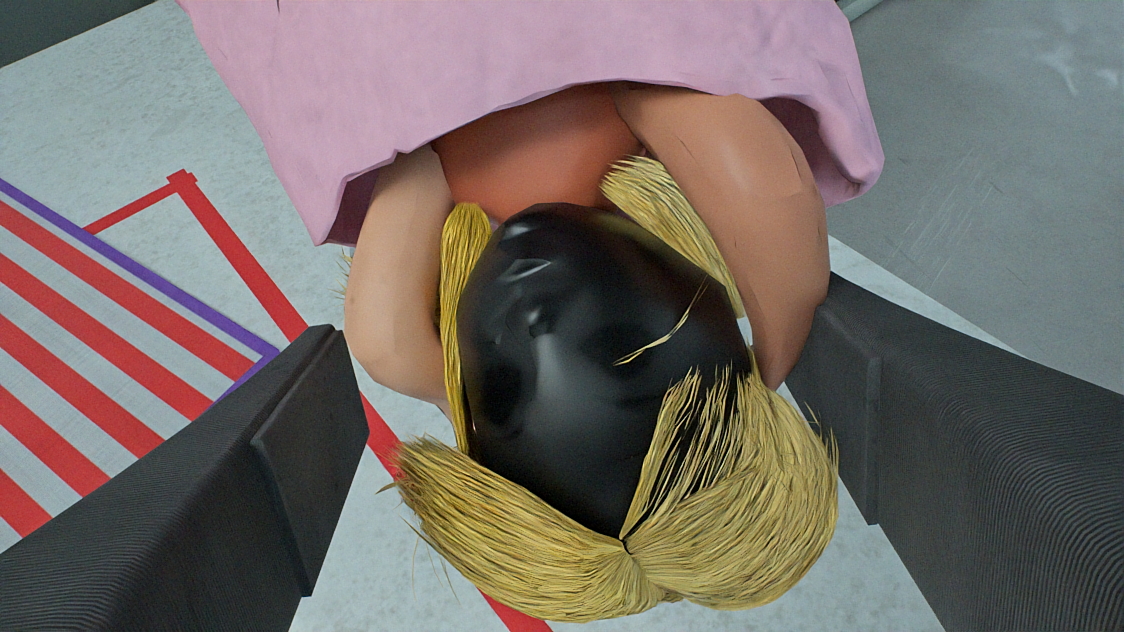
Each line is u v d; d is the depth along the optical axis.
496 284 0.080
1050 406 0.054
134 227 0.510
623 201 0.088
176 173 0.543
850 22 1.982
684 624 0.316
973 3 1.987
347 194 0.115
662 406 0.075
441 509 0.084
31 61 0.668
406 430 0.388
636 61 0.076
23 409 0.415
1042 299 1.365
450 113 0.079
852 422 0.075
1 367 0.436
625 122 0.088
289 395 0.078
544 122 0.087
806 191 0.073
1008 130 1.660
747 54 0.076
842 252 0.437
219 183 0.531
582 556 0.075
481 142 0.090
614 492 0.076
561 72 0.077
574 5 0.074
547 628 0.320
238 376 0.416
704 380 0.079
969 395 0.058
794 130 0.101
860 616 0.311
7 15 1.152
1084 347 1.294
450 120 0.080
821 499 0.078
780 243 0.074
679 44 0.076
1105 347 1.290
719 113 0.075
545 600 0.077
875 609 0.312
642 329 0.077
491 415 0.080
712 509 0.079
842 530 0.334
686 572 0.081
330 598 0.337
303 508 0.077
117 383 0.421
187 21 0.686
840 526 0.336
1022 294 1.377
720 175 0.073
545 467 0.076
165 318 0.449
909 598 0.314
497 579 0.079
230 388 0.411
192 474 0.063
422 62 0.078
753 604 0.087
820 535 0.079
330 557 0.349
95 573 0.051
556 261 0.078
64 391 0.421
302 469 0.078
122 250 0.497
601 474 0.075
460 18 0.076
